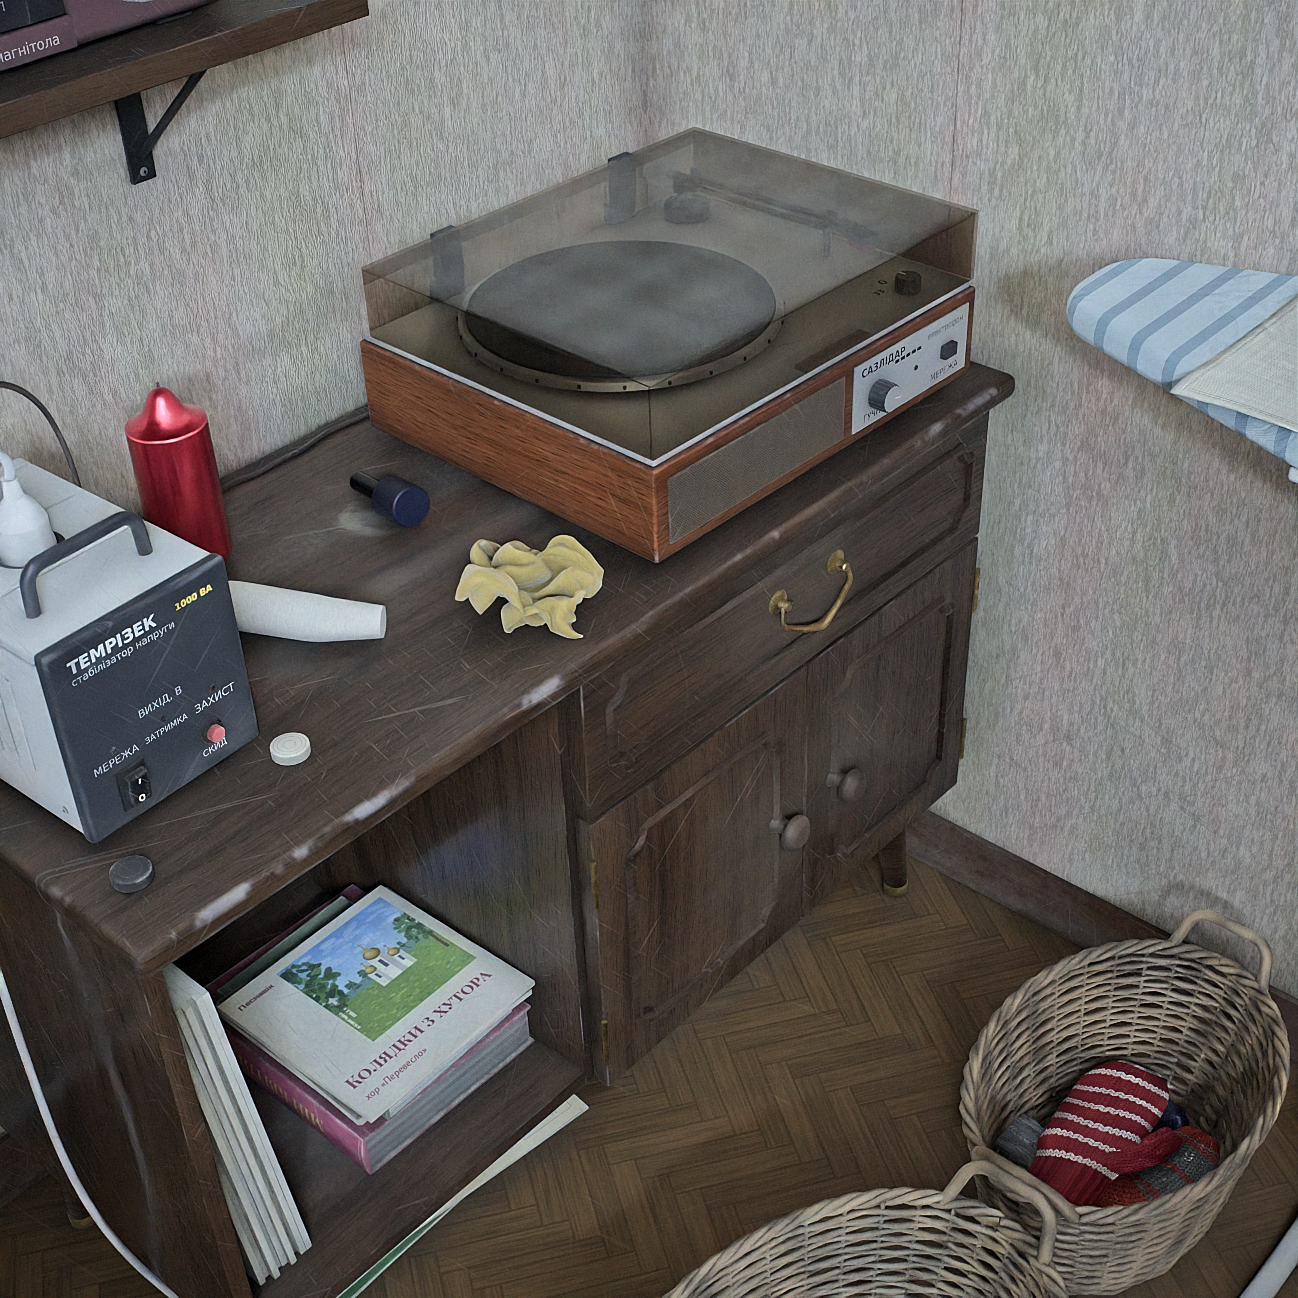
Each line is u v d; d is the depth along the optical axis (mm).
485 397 1396
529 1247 1610
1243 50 1340
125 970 1117
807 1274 1421
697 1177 1665
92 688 1070
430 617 1319
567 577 1304
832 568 1502
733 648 1438
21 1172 1671
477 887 1534
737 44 1666
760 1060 1775
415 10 1522
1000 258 1578
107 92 1111
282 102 1456
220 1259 1274
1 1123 1541
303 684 1259
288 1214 1383
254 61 1421
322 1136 1509
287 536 1416
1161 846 1770
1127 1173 1550
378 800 1160
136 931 1068
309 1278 1398
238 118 1431
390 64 1524
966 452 1596
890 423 1526
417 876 1601
